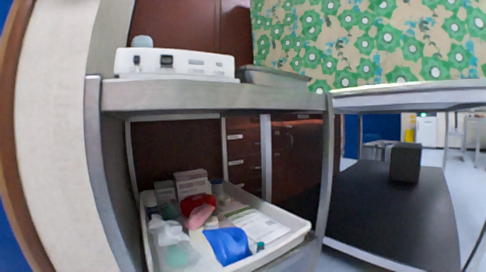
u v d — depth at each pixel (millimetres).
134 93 198
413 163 919
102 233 200
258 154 1153
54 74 160
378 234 533
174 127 865
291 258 376
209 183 900
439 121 2205
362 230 602
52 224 147
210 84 256
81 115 193
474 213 398
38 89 144
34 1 102
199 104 247
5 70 90
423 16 260
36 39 128
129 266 173
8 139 103
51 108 161
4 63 87
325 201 430
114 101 184
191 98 241
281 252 393
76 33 173
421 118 2601
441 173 858
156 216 519
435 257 251
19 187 113
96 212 200
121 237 175
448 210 431
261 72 351
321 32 613
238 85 281
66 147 178
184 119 893
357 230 614
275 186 1244
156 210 562
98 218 200
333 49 577
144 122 782
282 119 1265
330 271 607
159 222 486
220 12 989
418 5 261
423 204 598
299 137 1373
